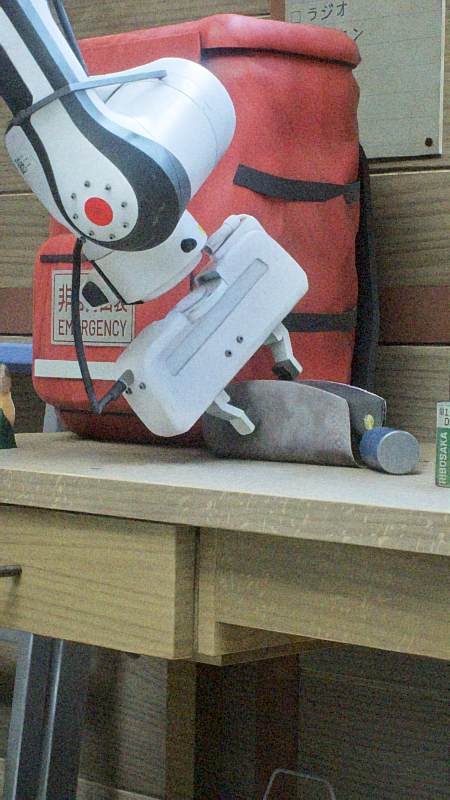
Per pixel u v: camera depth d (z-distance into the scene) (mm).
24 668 2091
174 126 1373
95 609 1386
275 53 1677
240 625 1318
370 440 1462
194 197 1681
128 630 1362
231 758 2083
